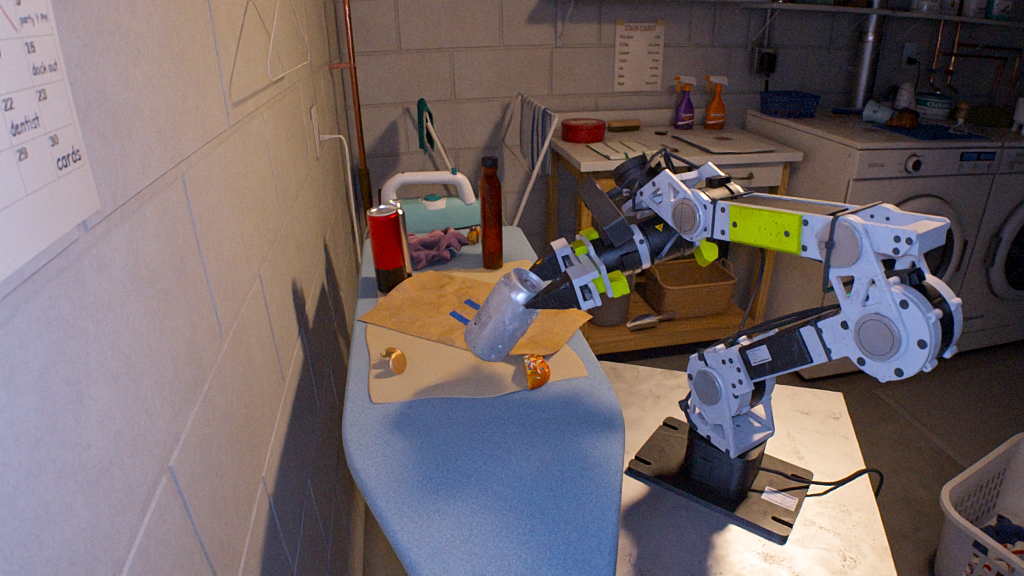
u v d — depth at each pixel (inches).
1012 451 58.52
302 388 41.03
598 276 25.70
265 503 28.78
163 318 19.37
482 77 91.30
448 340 35.64
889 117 82.86
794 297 88.26
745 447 25.92
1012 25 91.75
